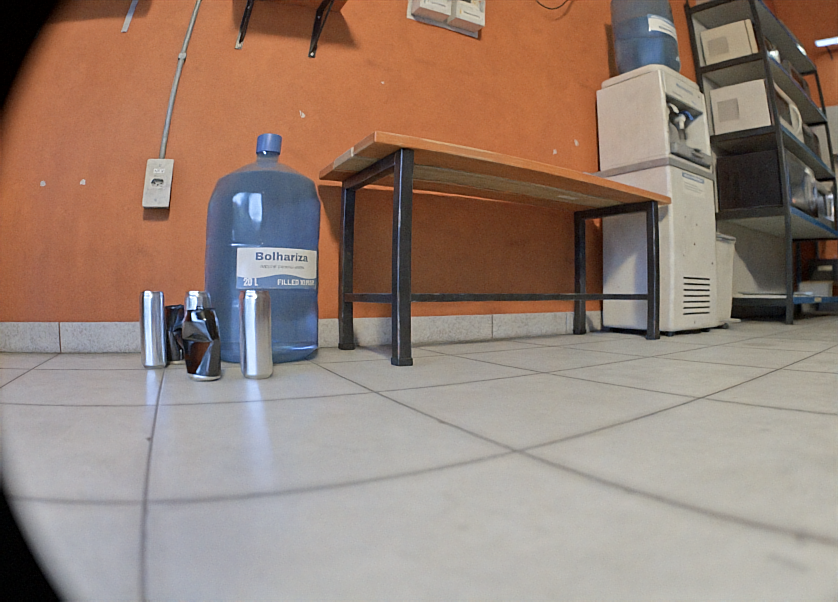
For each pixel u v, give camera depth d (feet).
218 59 3.292
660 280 5.183
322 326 3.996
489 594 0.659
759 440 1.361
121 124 2.808
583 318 5.622
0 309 2.122
